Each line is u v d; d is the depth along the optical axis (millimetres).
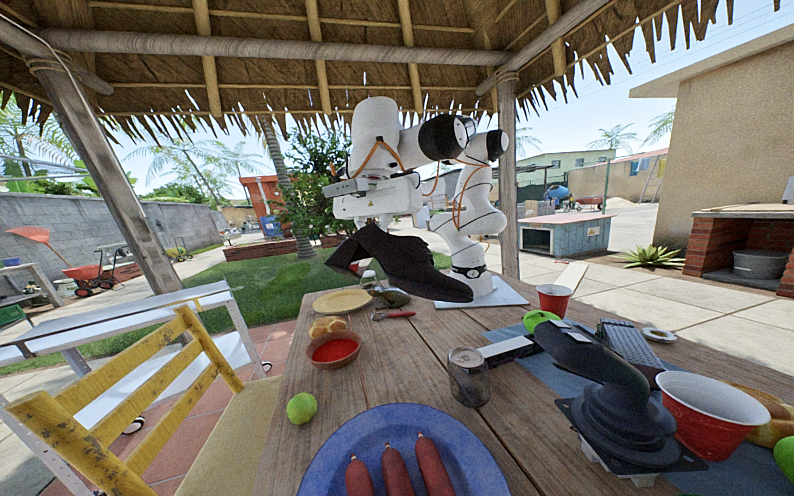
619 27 1261
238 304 2600
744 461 277
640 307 1682
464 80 1866
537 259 3107
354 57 1419
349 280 3050
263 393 763
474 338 574
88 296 3656
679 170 2431
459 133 398
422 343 575
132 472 432
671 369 420
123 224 1311
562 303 588
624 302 1775
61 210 4211
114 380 471
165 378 569
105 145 1242
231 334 1272
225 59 1424
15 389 1492
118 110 1543
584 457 299
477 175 760
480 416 370
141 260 1377
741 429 249
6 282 3287
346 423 365
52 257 3894
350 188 355
